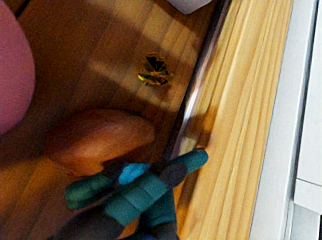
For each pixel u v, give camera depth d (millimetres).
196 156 102
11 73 56
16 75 58
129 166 102
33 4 124
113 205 65
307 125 208
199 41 256
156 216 78
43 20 128
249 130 187
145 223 75
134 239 66
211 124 145
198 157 102
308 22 259
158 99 205
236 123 166
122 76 172
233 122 162
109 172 96
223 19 297
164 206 83
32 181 126
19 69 60
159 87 206
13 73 57
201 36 259
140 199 71
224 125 151
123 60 173
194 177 133
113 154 113
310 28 259
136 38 182
